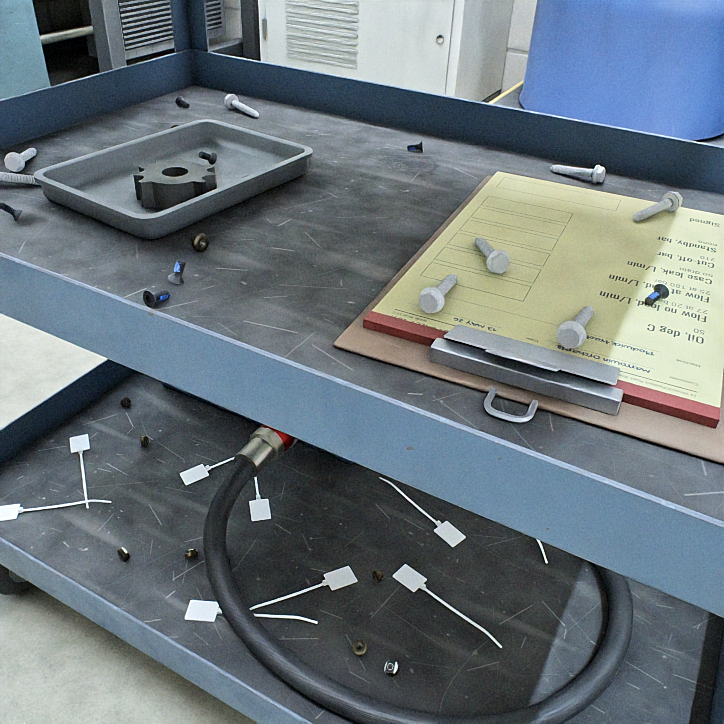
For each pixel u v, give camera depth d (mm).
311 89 826
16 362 1204
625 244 549
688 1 1573
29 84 1998
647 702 617
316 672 604
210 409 916
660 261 528
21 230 553
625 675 637
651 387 400
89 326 421
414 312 456
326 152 721
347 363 425
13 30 1907
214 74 883
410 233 574
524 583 714
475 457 320
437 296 447
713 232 573
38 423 854
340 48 2183
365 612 680
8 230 553
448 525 770
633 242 553
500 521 333
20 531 744
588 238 555
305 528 761
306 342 442
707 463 365
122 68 797
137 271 507
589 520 306
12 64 1935
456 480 334
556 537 320
